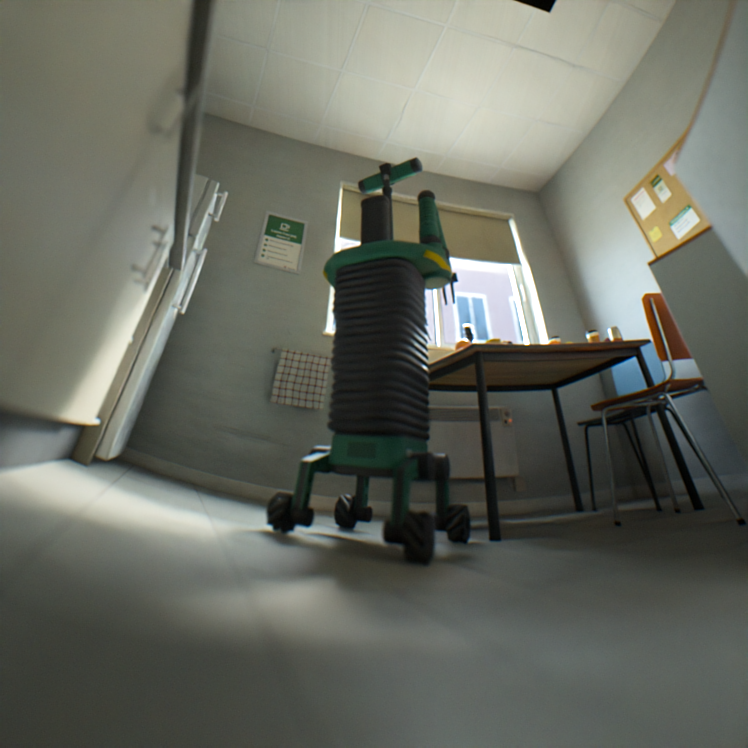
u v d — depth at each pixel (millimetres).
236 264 2192
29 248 333
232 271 2141
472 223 2765
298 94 3107
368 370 882
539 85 2586
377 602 206
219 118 3404
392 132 3089
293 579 263
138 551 254
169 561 250
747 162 359
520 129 2807
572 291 2085
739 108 389
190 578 217
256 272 2164
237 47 3021
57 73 343
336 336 1081
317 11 2729
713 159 446
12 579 118
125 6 462
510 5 2371
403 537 400
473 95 2760
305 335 1818
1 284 283
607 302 1721
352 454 695
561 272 2256
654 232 1608
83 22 372
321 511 908
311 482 634
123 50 490
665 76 1958
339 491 1023
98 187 501
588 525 481
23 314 326
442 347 1745
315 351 1731
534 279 2214
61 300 424
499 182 3126
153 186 810
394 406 762
